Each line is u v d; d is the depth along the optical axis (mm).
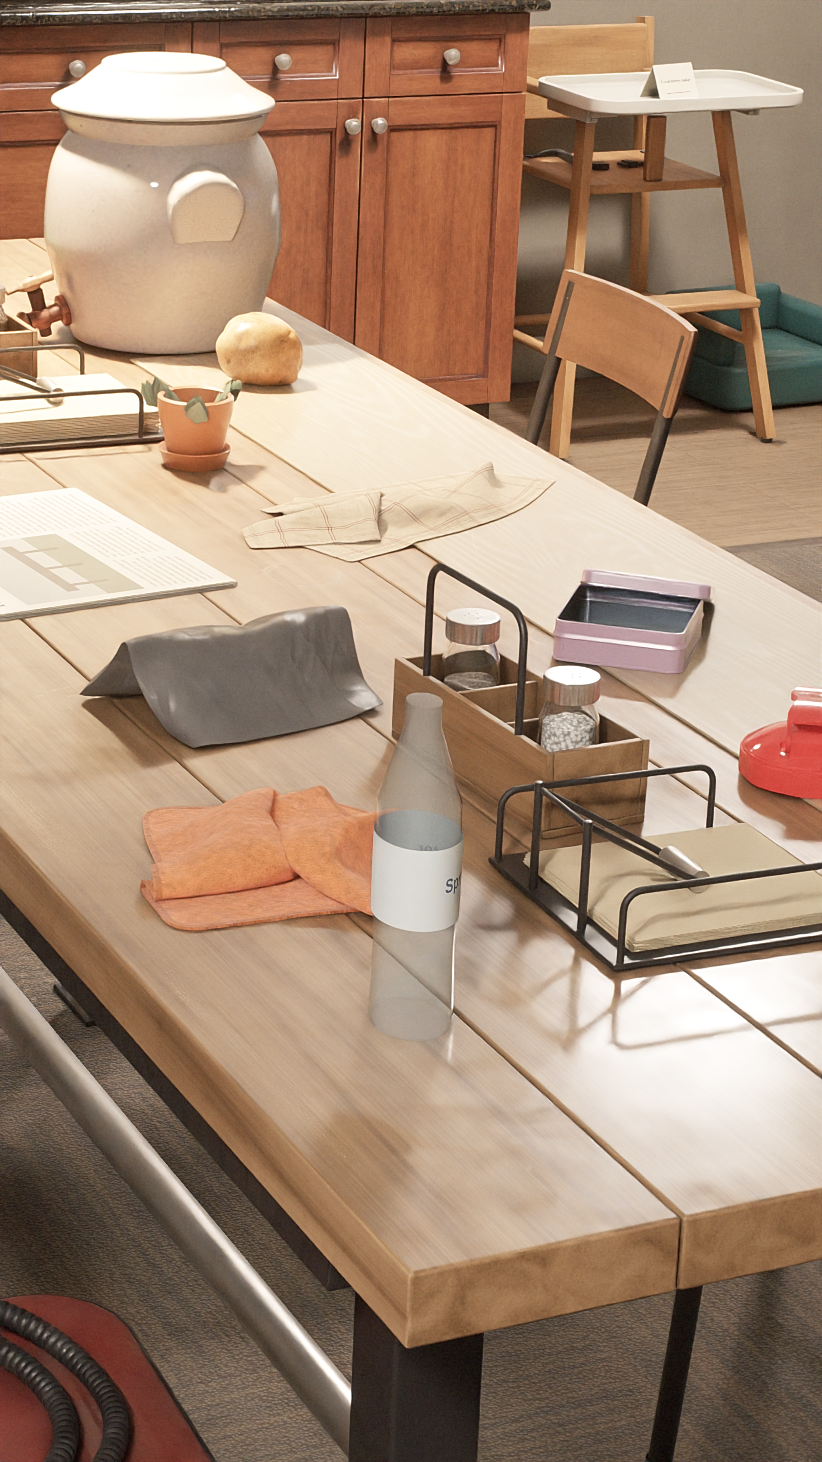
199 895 2075
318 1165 1753
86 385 3181
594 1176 1754
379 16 6114
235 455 3064
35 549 2746
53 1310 2134
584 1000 1963
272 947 2017
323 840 2098
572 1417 3227
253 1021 1917
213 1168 3681
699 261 7206
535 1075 1865
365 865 2123
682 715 2433
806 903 2084
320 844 2095
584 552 2810
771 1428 3223
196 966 1986
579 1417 3227
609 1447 3179
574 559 2789
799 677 2525
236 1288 2973
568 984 1984
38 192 5962
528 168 6646
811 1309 3443
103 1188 3626
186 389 3036
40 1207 3580
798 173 7242
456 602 2675
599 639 2525
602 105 6229
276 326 3274
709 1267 1734
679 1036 1921
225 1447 3151
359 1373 1958
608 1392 3273
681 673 2523
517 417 6829
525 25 6270
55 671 2477
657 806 2266
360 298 6311
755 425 6733
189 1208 3098
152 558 2736
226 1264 3005
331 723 2395
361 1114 1811
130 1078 3883
